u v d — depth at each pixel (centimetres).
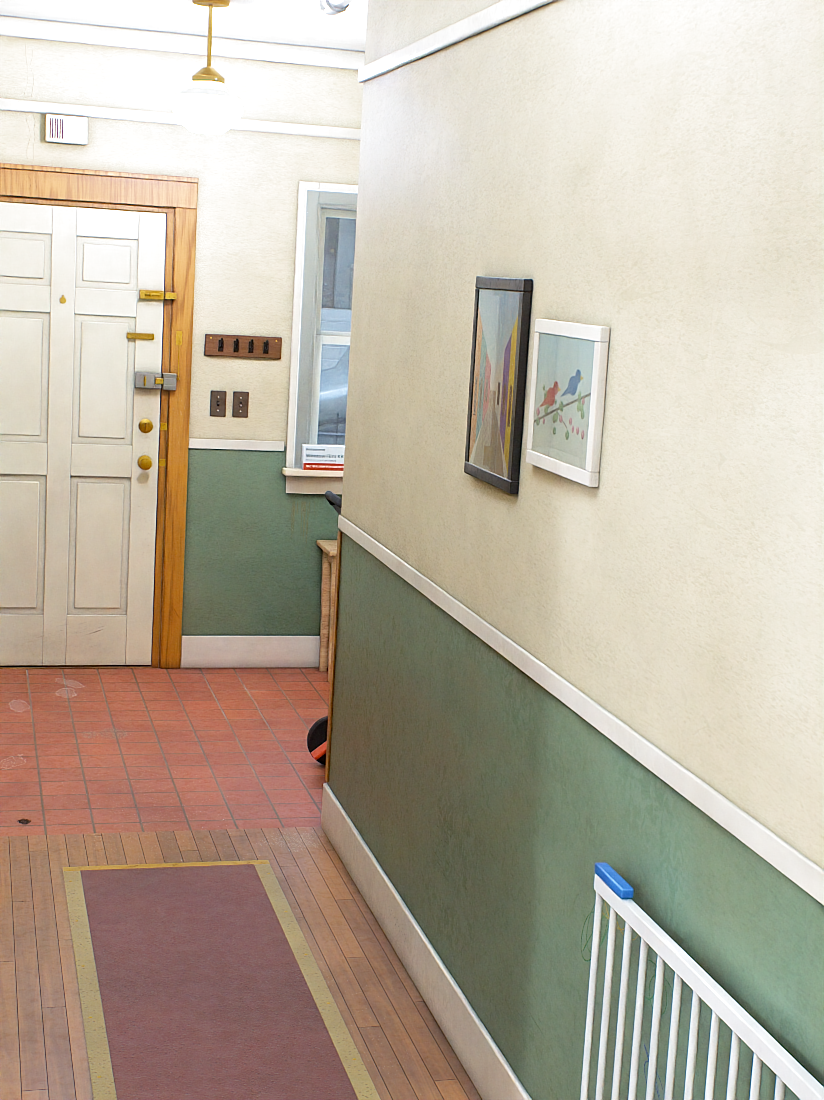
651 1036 273.1
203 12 639.3
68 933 451.3
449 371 413.6
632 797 295.3
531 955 346.7
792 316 240.5
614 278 307.6
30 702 679.1
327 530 757.8
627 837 297.2
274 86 718.5
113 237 712.2
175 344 724.7
